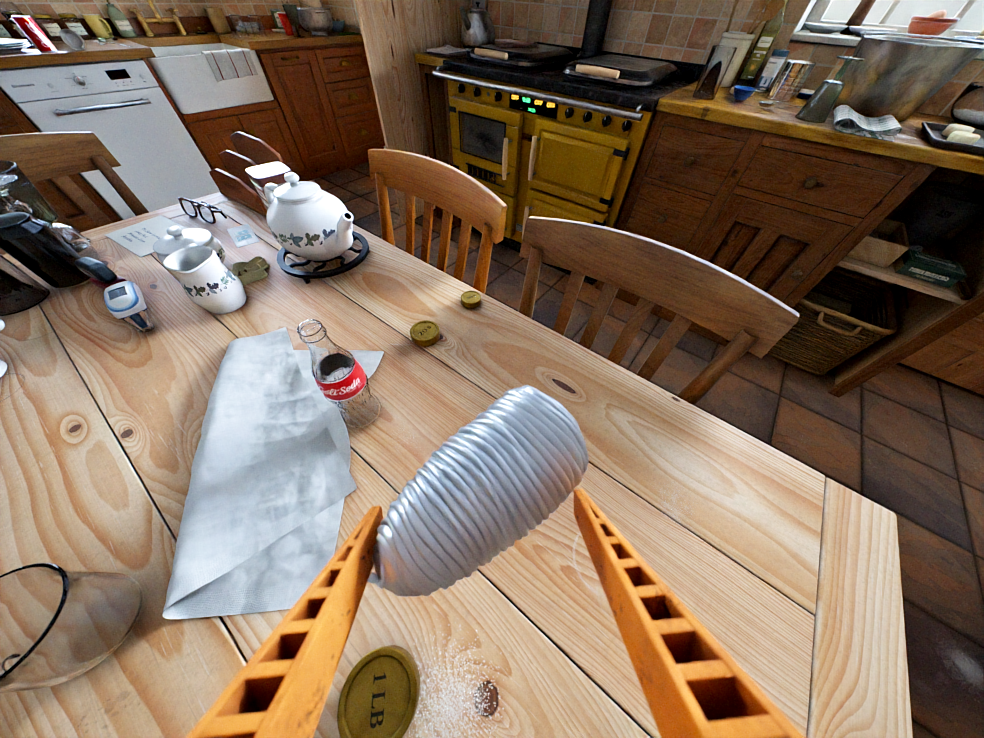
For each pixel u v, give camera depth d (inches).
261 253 26.35
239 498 13.97
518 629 11.57
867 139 36.60
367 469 15.12
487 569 12.73
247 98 82.28
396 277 24.92
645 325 66.07
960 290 41.51
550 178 61.10
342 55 94.45
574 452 4.84
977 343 52.80
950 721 30.90
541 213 67.06
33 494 13.88
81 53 60.93
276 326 21.00
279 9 91.63
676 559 13.20
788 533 14.00
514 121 58.72
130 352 19.13
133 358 18.85
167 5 78.92
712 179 48.14
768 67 49.91
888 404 55.28
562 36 66.60
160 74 69.78
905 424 52.76
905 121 42.14
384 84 66.55
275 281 24.04
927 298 48.64
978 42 38.12
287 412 16.82
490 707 10.30
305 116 94.69
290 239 21.79
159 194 78.78
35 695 10.10
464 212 26.36
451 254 80.52
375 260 26.31
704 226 52.52
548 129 55.86
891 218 53.65
